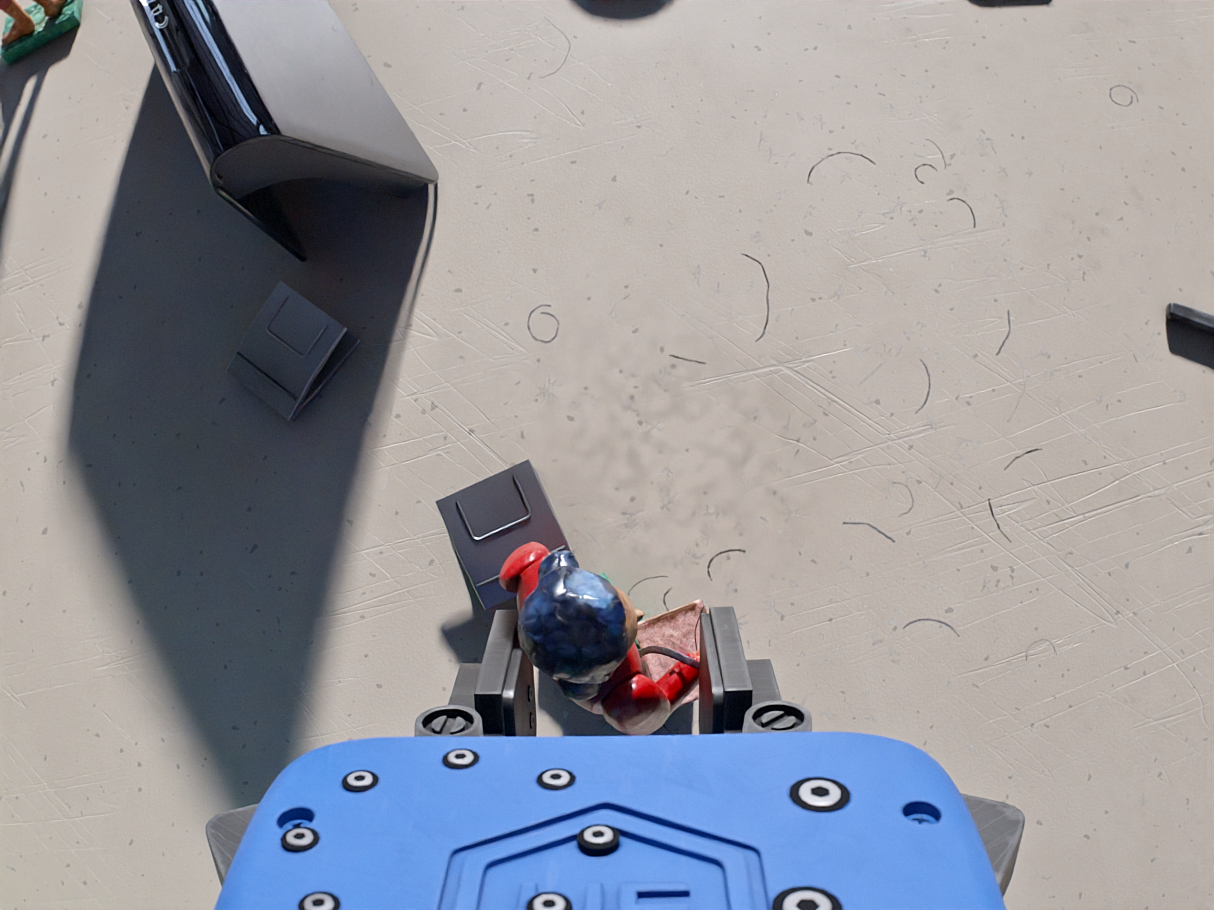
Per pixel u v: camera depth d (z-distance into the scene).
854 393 0.333
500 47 0.374
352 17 0.383
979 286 0.339
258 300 0.353
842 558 0.320
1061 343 0.333
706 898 0.110
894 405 0.331
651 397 0.336
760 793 0.130
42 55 0.394
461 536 0.314
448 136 0.365
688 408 0.334
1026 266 0.340
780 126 0.358
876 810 0.125
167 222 0.364
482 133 0.364
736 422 0.332
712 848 0.118
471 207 0.357
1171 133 0.351
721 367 0.337
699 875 0.115
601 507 0.328
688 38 0.370
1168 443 0.322
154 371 0.349
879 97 0.360
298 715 0.317
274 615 0.325
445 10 0.380
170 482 0.339
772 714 0.178
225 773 0.313
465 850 0.120
